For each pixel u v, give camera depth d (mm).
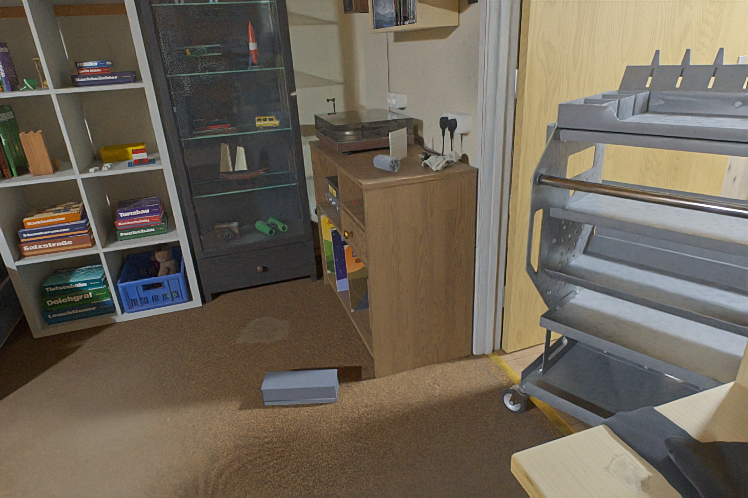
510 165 1707
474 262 1850
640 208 1393
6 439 1684
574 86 1631
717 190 2073
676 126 1079
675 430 559
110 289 2327
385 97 2489
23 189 2404
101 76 2089
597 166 1532
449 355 1958
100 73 2112
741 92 1262
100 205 2363
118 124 2434
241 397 1822
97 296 2374
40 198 2442
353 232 1821
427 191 1656
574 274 1494
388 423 1656
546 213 1362
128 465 1546
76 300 2345
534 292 1906
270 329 2256
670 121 1246
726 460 512
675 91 1360
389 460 1509
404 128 1855
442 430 1613
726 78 1304
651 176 1906
